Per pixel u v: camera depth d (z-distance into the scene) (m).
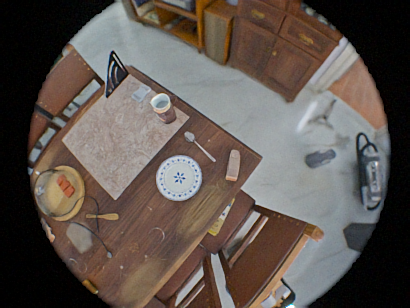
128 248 0.597
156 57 1.770
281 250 0.463
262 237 0.601
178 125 0.724
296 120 1.550
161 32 1.881
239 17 1.122
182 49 1.794
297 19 0.859
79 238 0.604
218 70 1.707
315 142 1.492
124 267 0.578
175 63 1.741
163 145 0.701
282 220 0.572
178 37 1.678
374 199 1.120
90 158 0.690
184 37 1.653
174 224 0.621
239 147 0.696
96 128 0.727
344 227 1.288
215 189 0.653
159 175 0.652
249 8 1.009
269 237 0.564
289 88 1.406
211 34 1.410
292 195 1.373
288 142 1.494
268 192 1.383
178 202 0.642
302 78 1.222
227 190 0.651
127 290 0.554
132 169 0.676
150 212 0.633
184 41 1.828
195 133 0.715
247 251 0.615
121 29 1.931
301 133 1.516
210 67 1.719
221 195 0.647
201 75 1.692
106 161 0.686
